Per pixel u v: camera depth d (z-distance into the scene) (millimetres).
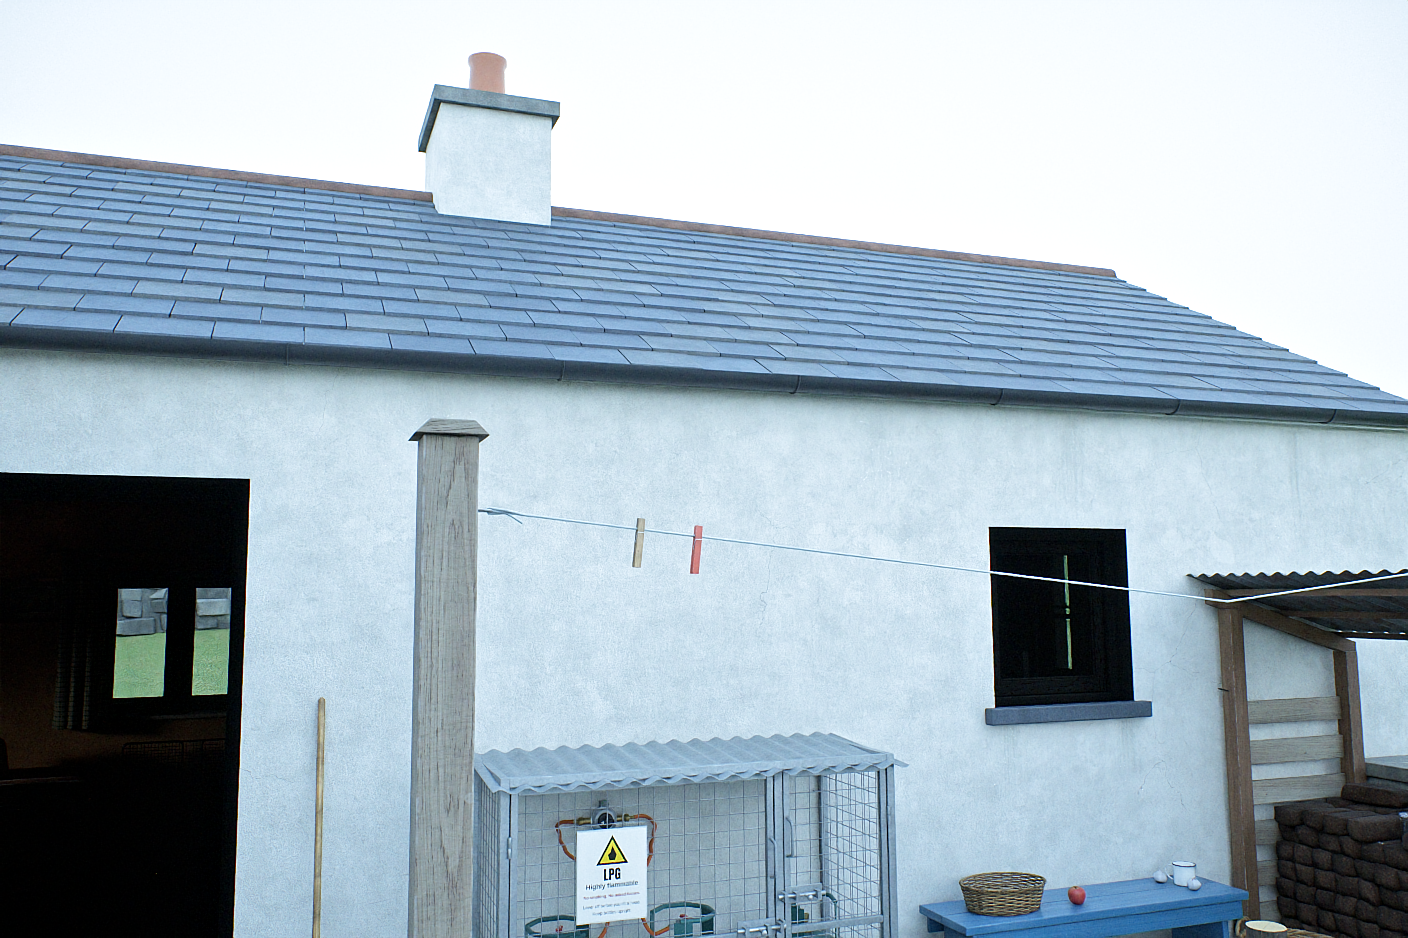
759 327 4883
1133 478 4897
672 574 4118
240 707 3833
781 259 6393
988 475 4639
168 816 7195
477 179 6032
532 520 3962
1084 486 4799
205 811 6812
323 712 3636
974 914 4145
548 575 3959
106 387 3536
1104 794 4668
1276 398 5312
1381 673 5274
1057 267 7658
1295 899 4742
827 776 4245
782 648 4237
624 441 4109
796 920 3778
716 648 4148
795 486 4327
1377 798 4765
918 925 4313
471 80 6397
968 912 4176
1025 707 4535
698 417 4220
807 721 4242
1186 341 6179
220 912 3790
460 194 5991
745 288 5535
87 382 3522
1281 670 5065
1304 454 5255
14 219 4468
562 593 3970
